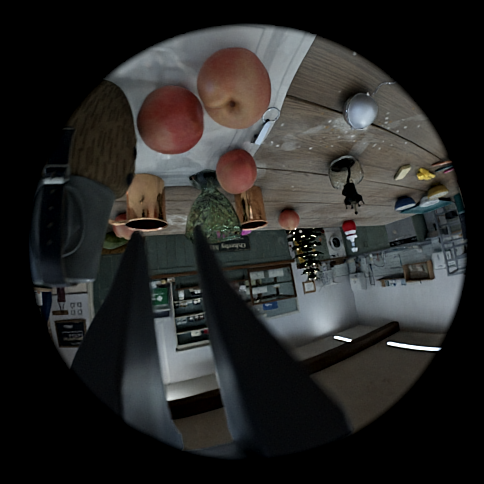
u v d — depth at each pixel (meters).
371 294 5.075
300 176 0.490
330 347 4.280
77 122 0.127
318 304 5.123
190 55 0.175
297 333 4.719
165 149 0.212
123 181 0.166
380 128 0.329
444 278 3.346
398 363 2.864
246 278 2.186
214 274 0.060
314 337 4.860
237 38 0.163
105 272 3.589
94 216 0.143
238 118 0.188
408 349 3.194
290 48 0.179
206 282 0.058
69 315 3.159
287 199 0.634
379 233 4.209
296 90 0.240
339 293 5.458
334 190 0.611
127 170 0.168
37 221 0.110
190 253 2.100
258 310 3.957
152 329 0.071
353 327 5.343
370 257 4.915
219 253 2.214
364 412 1.951
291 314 4.765
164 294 3.766
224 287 0.057
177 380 3.581
